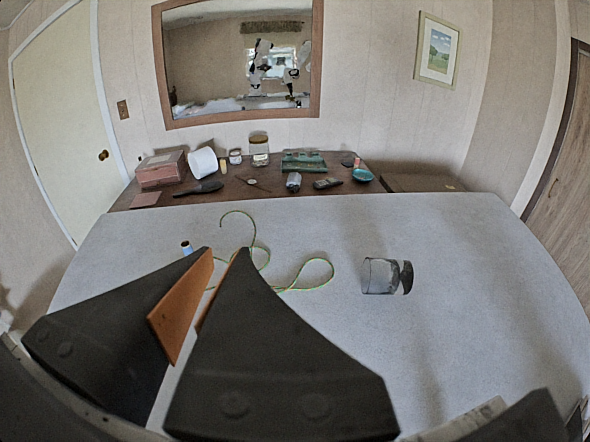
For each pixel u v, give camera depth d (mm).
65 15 337
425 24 754
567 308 318
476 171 1263
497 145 1020
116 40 625
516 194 921
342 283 504
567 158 598
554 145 678
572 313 294
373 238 620
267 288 61
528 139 754
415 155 1323
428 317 420
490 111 1004
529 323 341
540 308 363
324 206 734
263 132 1139
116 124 933
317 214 701
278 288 488
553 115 559
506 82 783
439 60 893
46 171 938
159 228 636
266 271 529
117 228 629
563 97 466
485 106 1036
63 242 1302
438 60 894
